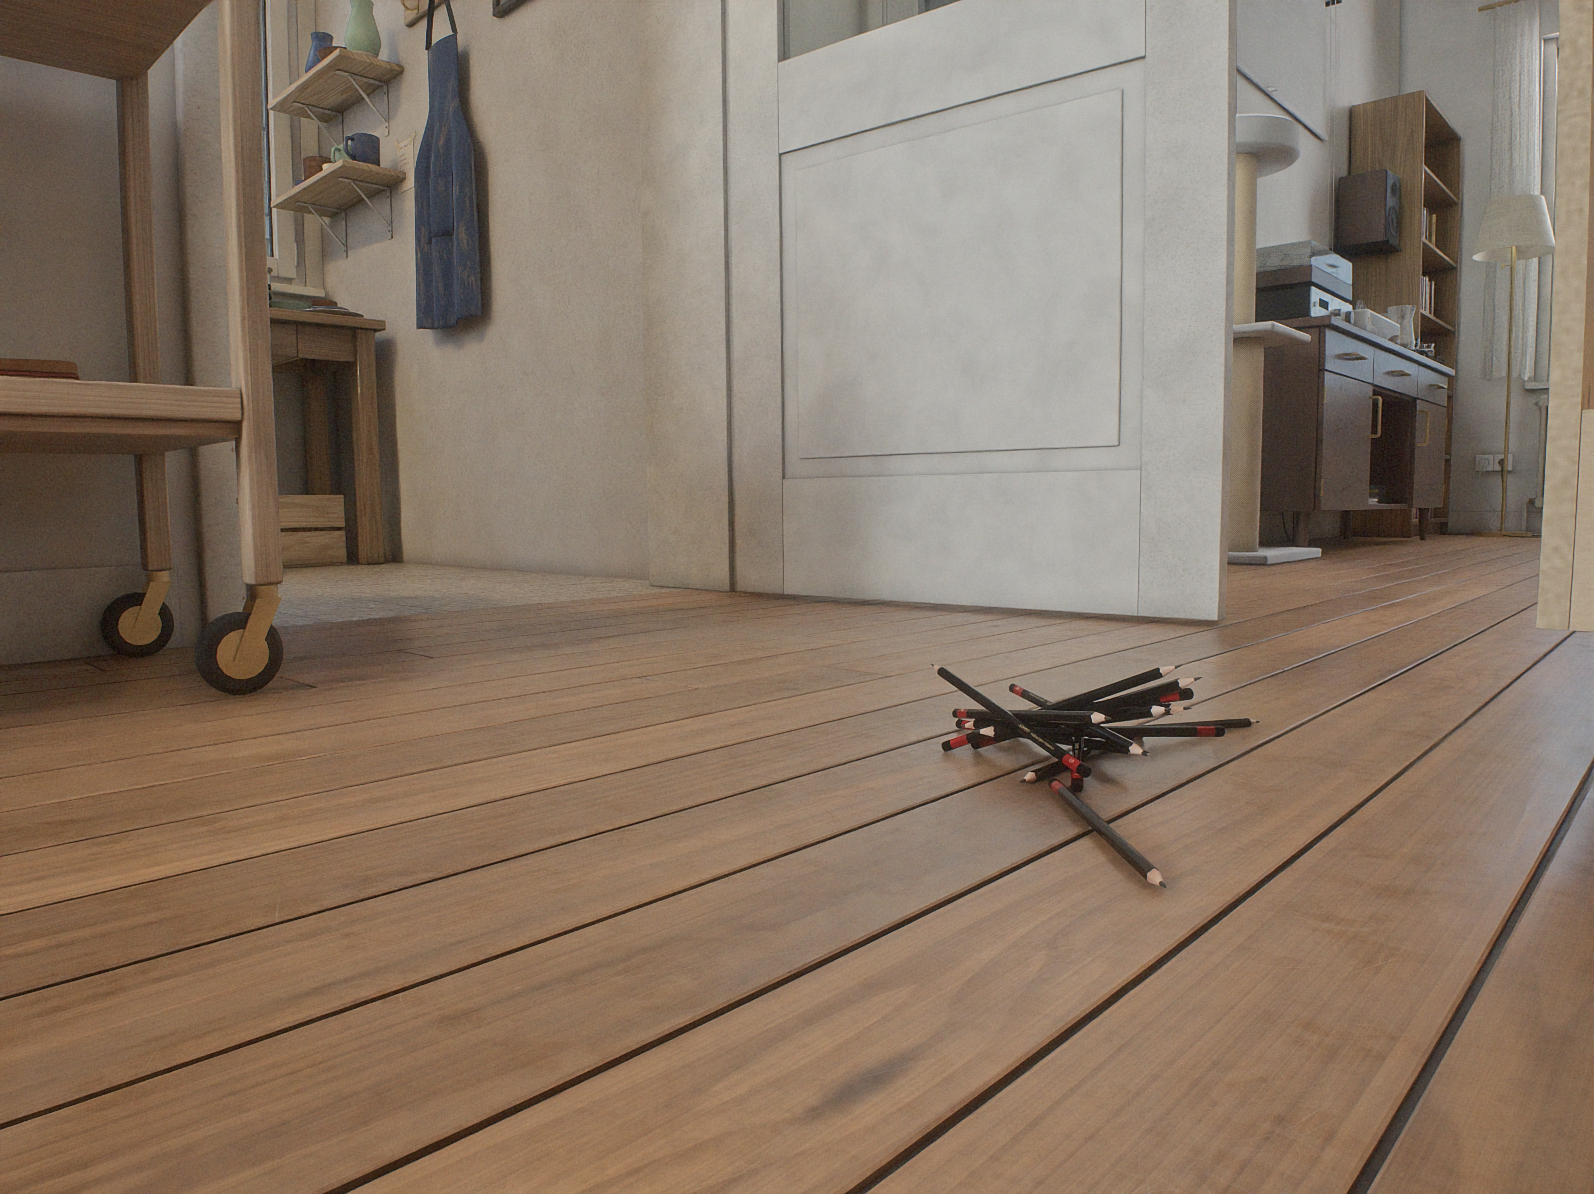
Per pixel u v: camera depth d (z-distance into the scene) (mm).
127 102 1165
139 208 1184
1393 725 794
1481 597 1810
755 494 1933
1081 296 1511
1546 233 4460
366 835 554
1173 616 1467
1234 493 2842
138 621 1217
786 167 1830
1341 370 3149
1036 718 670
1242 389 2802
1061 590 1571
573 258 2542
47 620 1199
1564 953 388
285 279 3474
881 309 1728
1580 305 555
